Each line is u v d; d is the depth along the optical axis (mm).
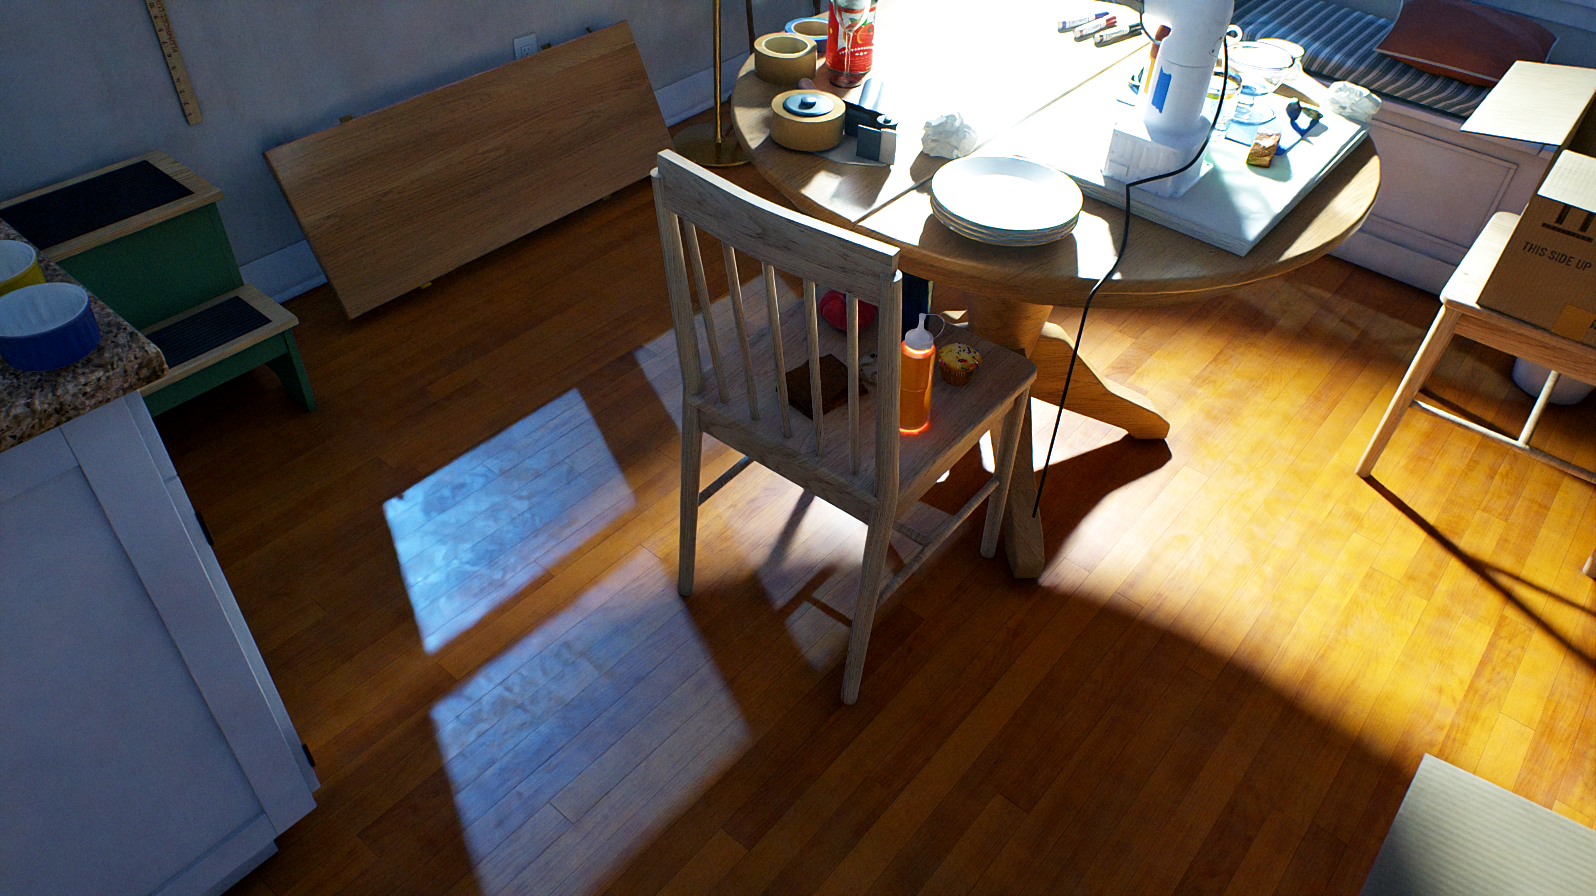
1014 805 1732
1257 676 1938
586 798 1712
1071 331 2692
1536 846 947
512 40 2857
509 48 2861
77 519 1106
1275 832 1716
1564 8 2815
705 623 1977
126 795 1311
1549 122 1892
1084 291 1488
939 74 1949
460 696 1841
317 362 2486
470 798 1704
